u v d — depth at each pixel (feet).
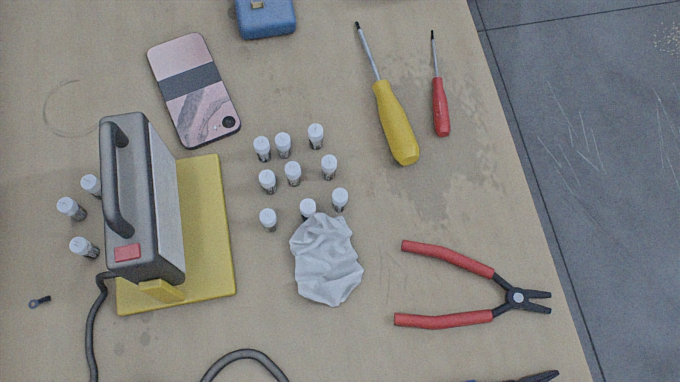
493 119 2.091
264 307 1.826
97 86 2.104
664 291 4.842
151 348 1.773
